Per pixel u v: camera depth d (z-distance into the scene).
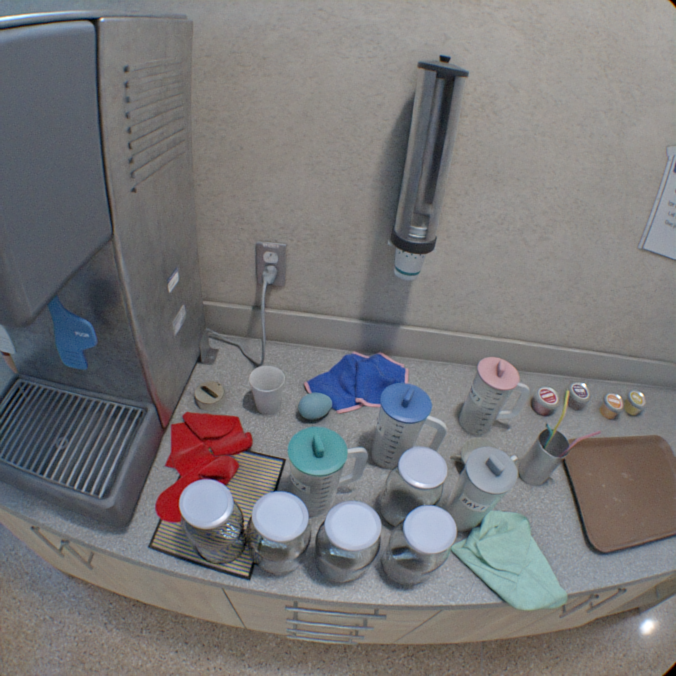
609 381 1.097
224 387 0.975
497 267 0.930
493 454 0.673
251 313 1.064
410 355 1.103
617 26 0.516
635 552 0.652
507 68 0.642
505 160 0.767
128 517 0.639
